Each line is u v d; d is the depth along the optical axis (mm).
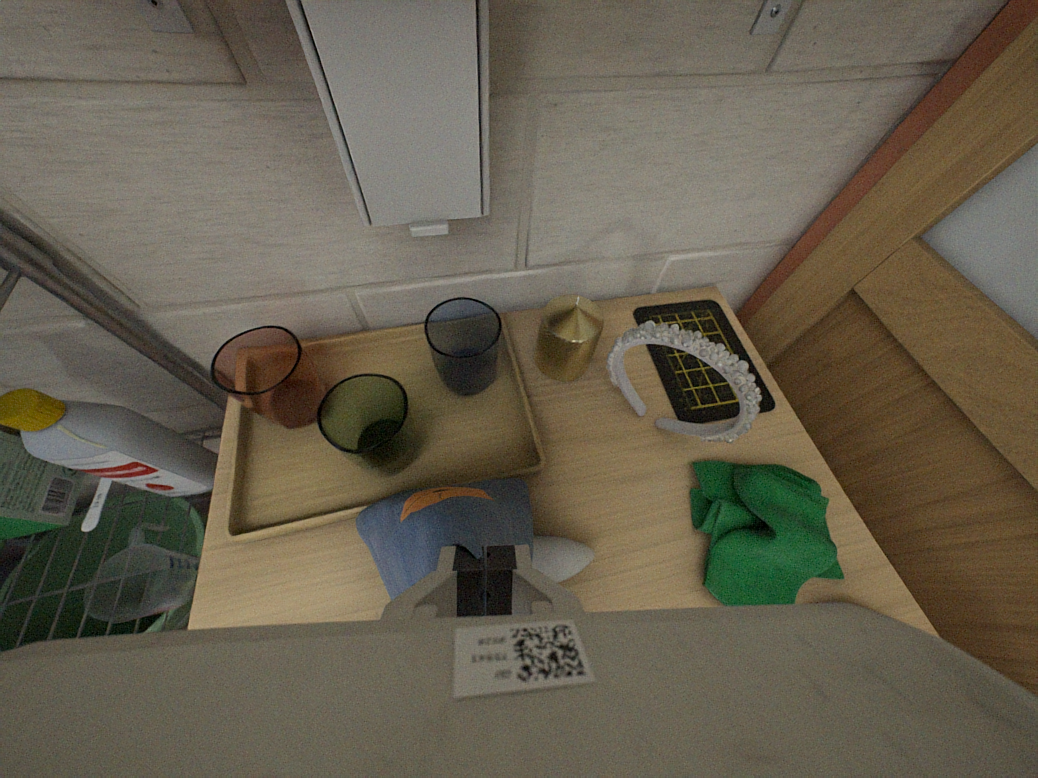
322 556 362
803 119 385
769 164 423
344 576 355
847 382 485
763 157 413
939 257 379
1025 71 310
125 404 532
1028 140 314
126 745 61
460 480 402
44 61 242
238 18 243
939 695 73
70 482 532
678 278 562
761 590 372
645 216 448
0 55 237
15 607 631
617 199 419
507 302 526
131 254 353
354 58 194
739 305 665
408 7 183
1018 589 369
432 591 109
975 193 354
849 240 446
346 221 371
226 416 423
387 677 72
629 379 485
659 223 462
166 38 243
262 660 75
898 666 78
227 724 64
